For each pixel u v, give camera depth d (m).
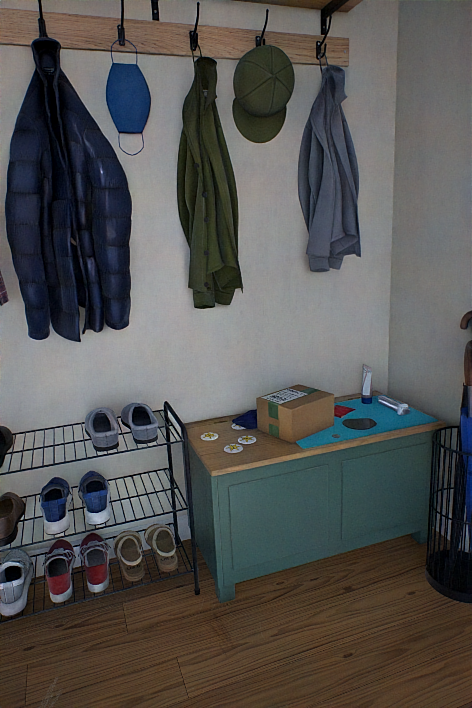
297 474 1.495
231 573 1.497
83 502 1.524
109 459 1.688
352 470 1.562
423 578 1.579
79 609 1.520
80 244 1.368
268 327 1.782
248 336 1.763
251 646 1.353
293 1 1.531
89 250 1.360
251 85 1.470
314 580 1.594
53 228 1.373
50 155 1.289
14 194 1.200
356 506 1.599
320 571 1.635
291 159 1.676
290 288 1.778
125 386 1.653
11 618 1.375
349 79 1.684
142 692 1.233
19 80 1.368
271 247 1.720
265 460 1.424
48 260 1.381
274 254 1.729
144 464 1.735
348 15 1.636
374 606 1.473
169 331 1.663
